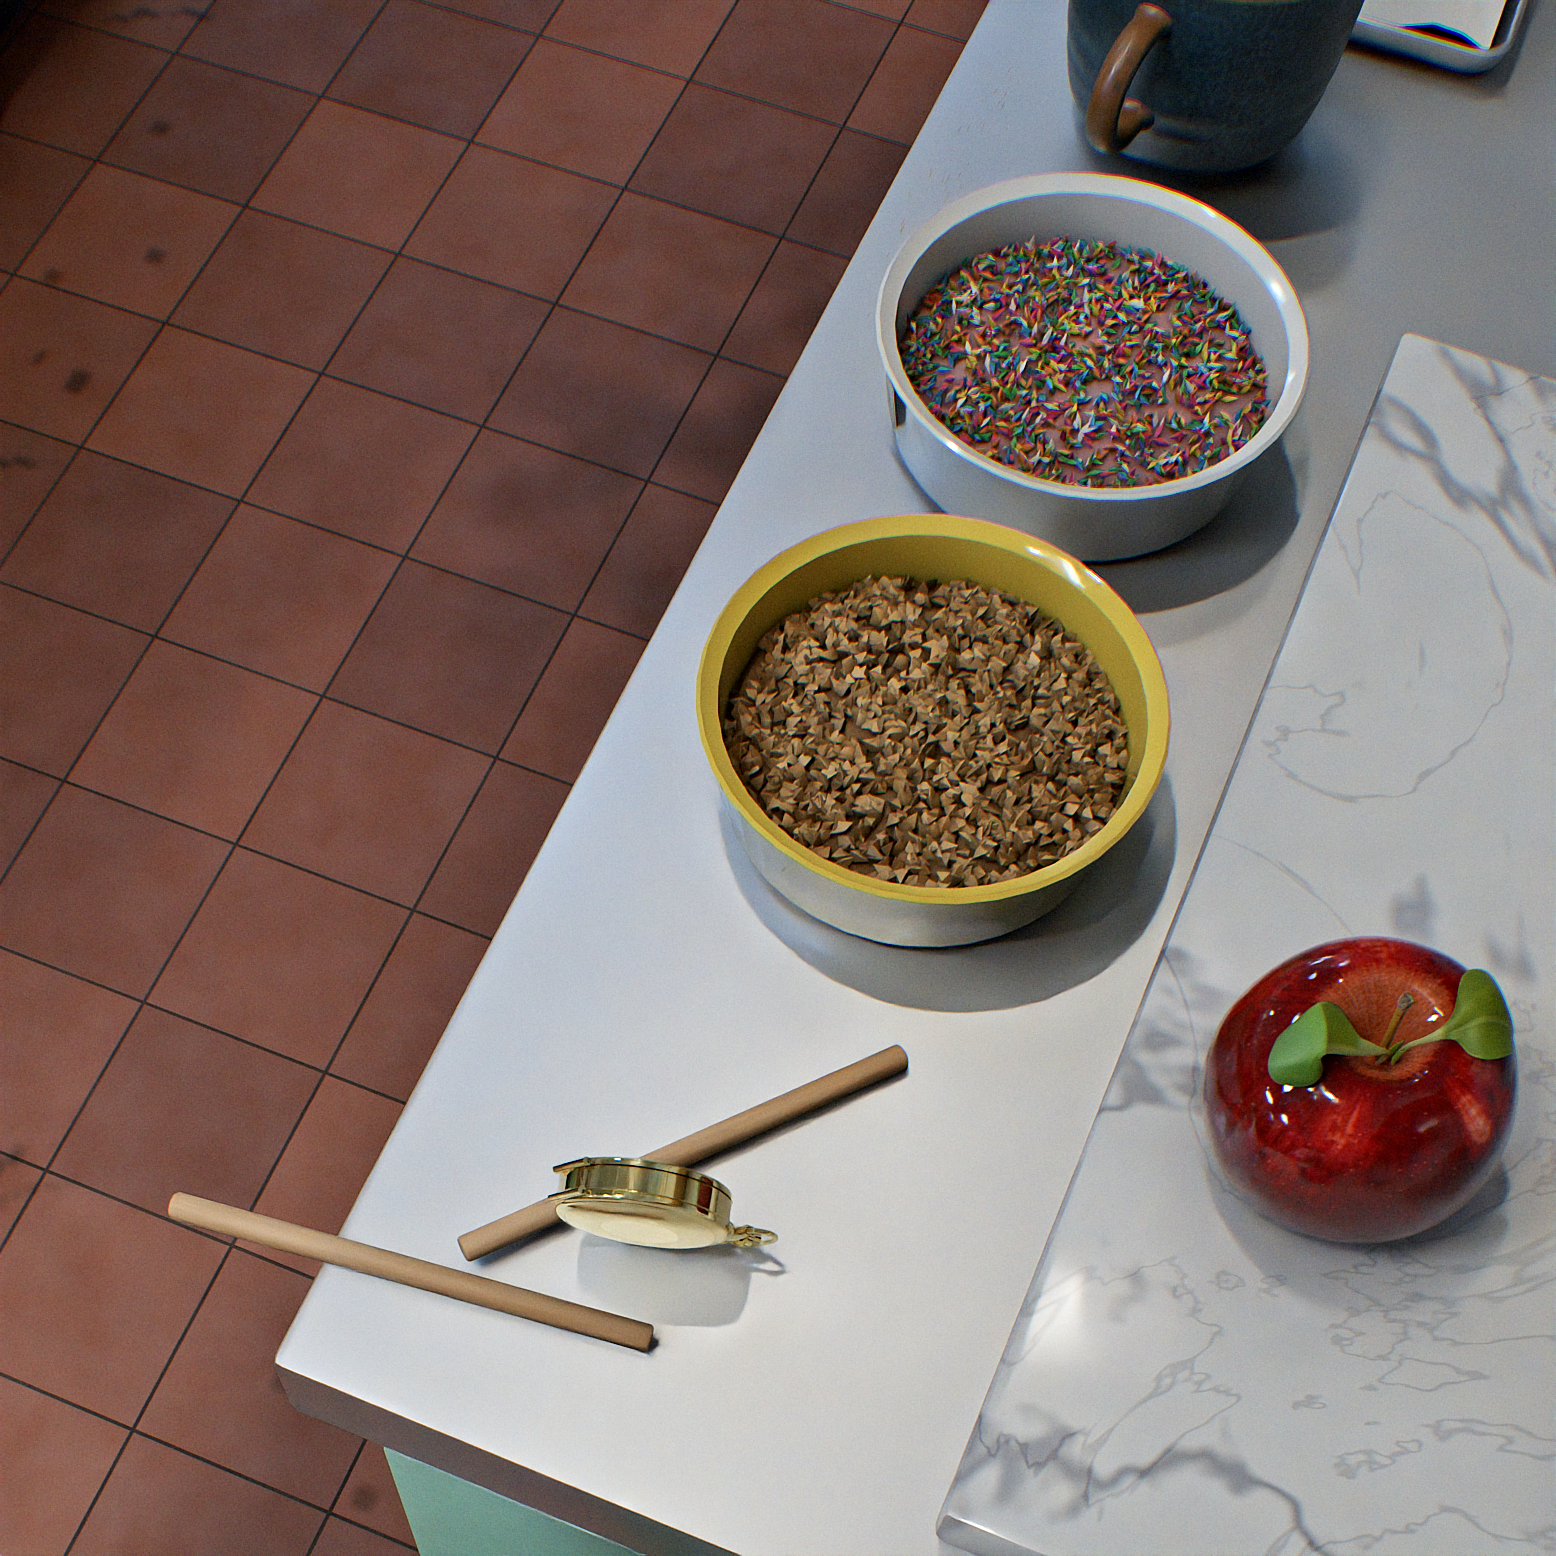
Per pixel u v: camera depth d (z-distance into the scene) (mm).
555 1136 641
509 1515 657
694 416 1884
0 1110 1645
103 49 2048
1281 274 704
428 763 1755
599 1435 608
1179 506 686
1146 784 634
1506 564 681
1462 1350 587
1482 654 669
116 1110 1645
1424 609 675
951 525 668
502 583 1819
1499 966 629
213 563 1827
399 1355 616
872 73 2035
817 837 644
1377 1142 545
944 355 712
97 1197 1620
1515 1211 602
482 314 1926
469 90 2027
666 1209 579
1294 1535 569
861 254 764
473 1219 631
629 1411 611
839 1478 604
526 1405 611
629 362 1906
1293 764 654
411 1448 634
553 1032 653
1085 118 723
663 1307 622
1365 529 686
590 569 1825
